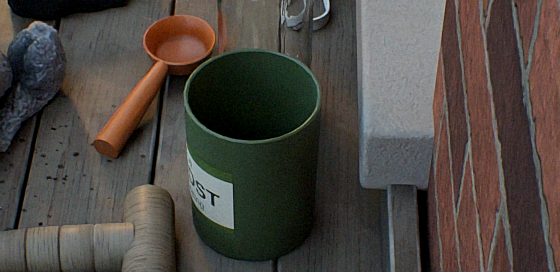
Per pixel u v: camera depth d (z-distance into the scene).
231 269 1.063
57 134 1.162
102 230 1.040
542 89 0.566
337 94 1.200
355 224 1.096
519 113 0.621
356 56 1.234
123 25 1.260
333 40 1.249
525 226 0.598
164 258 1.025
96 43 1.243
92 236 1.037
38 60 1.150
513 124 0.637
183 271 1.061
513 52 0.643
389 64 1.038
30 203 1.108
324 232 1.090
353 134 1.166
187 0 1.286
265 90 1.064
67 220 1.096
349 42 1.247
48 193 1.116
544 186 0.555
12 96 1.157
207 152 0.993
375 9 1.083
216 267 1.064
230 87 1.058
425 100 1.011
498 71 0.688
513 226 0.630
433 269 0.971
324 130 1.169
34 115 1.178
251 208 1.020
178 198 1.113
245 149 0.974
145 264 1.015
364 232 1.090
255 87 1.063
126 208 1.065
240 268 1.064
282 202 1.024
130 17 1.268
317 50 1.239
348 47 1.242
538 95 0.574
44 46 1.149
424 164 1.009
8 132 1.140
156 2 1.283
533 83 0.587
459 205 0.832
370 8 1.083
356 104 1.191
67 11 1.264
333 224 1.096
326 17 1.258
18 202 1.111
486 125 0.725
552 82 0.544
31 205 1.107
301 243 1.082
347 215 1.102
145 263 1.015
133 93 1.163
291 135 0.976
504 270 0.652
